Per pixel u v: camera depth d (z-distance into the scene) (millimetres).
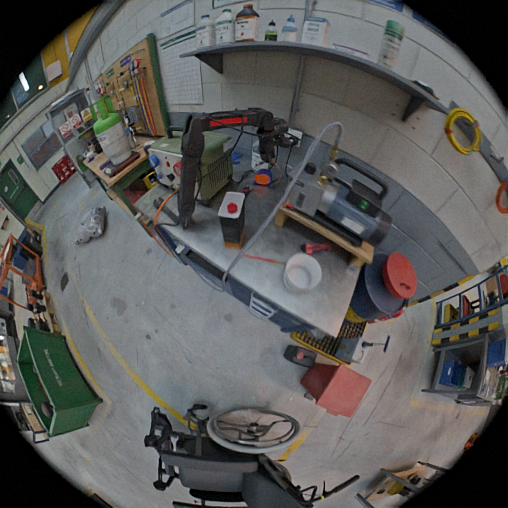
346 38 169
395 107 309
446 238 490
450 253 505
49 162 1752
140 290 1381
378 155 529
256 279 598
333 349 1191
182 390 996
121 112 978
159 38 314
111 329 1159
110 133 679
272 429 855
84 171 1894
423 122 264
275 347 1221
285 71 434
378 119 403
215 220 716
